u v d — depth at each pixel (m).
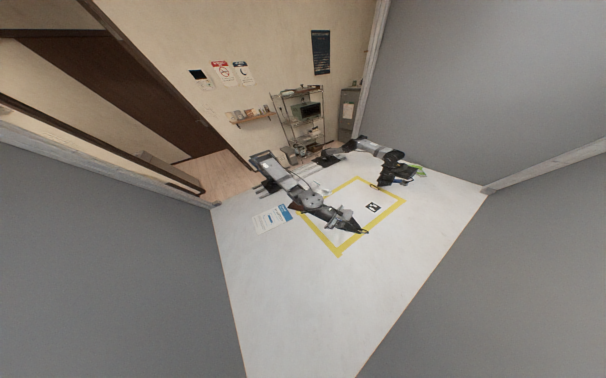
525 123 0.465
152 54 0.854
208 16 0.870
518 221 0.375
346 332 0.356
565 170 0.426
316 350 0.338
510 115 0.477
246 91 1.279
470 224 0.526
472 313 0.255
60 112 1.578
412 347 0.275
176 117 2.153
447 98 0.566
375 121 0.889
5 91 1.332
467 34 0.433
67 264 0.230
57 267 0.220
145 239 0.362
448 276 0.373
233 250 0.561
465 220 0.558
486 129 0.543
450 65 0.501
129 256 0.307
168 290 0.319
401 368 0.255
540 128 0.450
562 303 0.190
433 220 0.572
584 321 0.165
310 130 2.014
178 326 0.286
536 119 0.444
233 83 1.182
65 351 0.177
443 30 0.461
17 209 0.230
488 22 0.395
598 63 0.330
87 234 0.278
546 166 0.475
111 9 0.694
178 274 0.364
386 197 0.696
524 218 0.369
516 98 0.445
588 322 0.163
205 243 0.534
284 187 0.402
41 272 0.205
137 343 0.228
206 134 2.567
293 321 0.382
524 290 0.232
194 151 2.661
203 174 2.248
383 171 0.571
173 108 2.061
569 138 0.424
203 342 0.300
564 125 0.416
